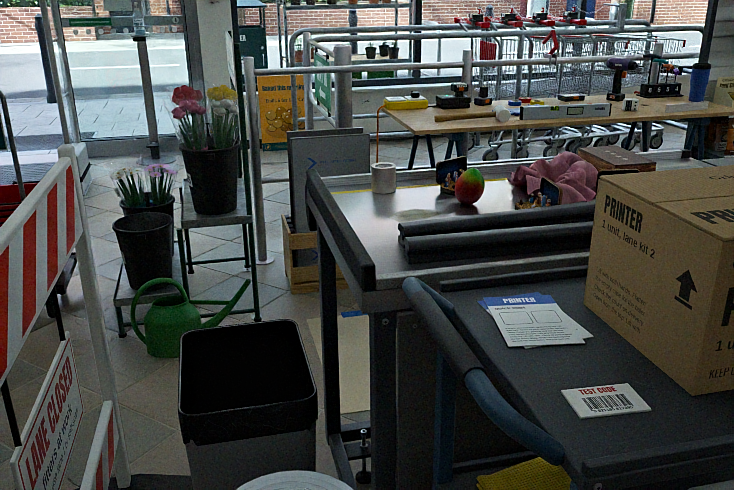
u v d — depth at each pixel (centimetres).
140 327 283.8
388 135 473.9
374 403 124.9
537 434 70.3
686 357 81.3
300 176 297.7
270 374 176.0
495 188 169.5
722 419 76.8
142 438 216.2
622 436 74.1
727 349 79.6
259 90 548.2
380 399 124.5
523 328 95.9
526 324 97.0
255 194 332.4
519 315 99.5
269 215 412.6
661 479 70.3
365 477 196.3
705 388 81.0
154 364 256.9
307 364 152.4
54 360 131.8
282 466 145.3
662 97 341.9
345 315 291.4
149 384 244.5
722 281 75.7
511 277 109.4
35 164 524.8
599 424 76.1
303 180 298.6
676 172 97.1
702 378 80.3
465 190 153.8
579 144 523.2
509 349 91.3
